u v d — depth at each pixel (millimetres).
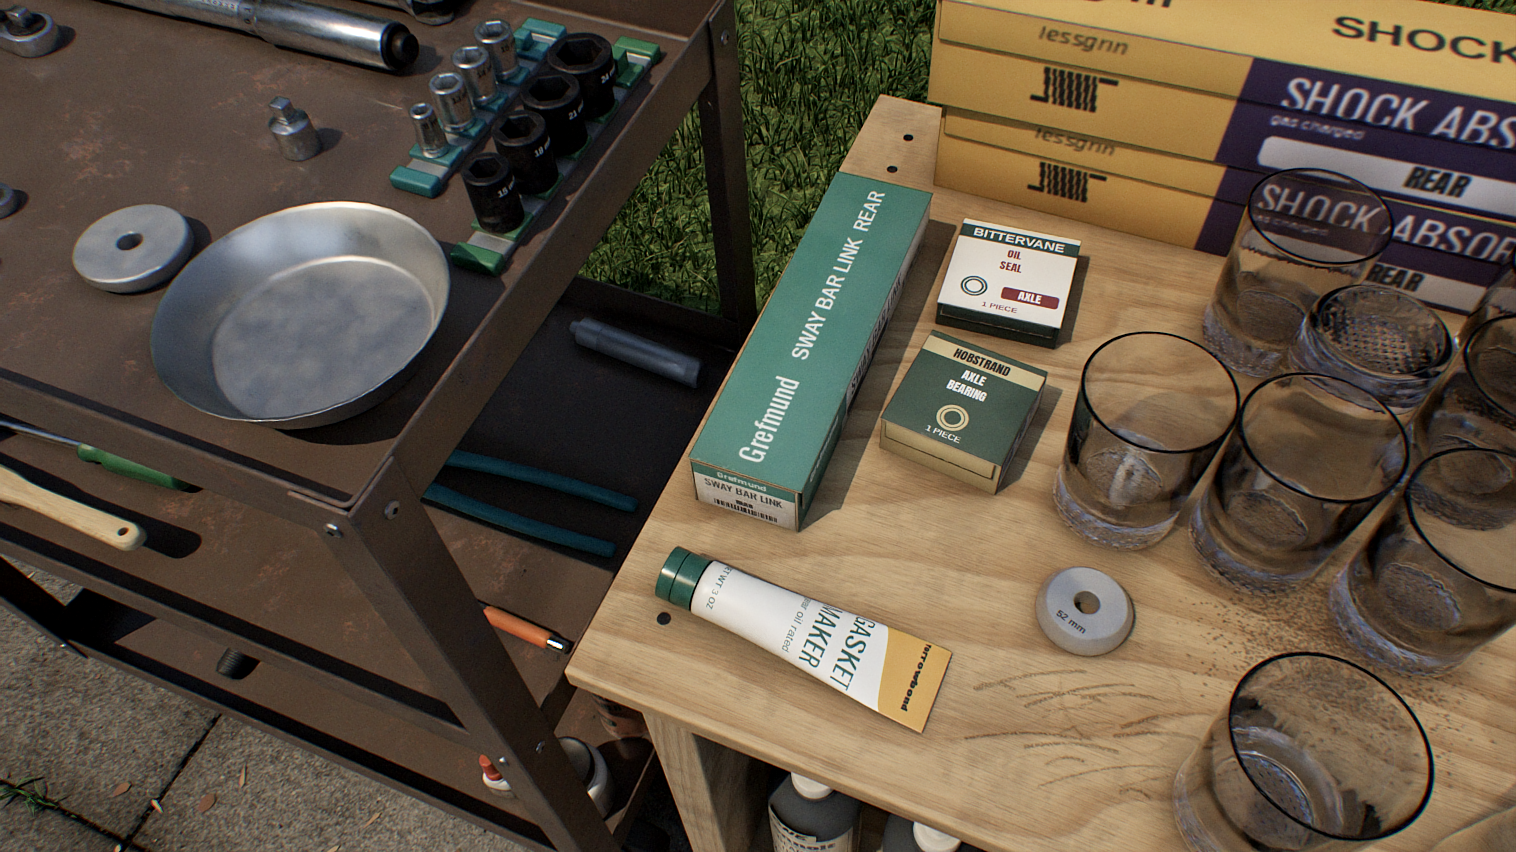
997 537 647
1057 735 576
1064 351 726
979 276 734
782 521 650
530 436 963
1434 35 643
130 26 775
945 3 688
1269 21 658
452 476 942
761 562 643
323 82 732
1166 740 573
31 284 632
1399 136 649
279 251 605
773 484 619
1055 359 723
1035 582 628
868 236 729
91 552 912
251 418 518
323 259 614
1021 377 671
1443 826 544
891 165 839
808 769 572
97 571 901
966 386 668
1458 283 713
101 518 876
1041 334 715
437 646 600
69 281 632
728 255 913
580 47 673
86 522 876
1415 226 690
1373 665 593
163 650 1219
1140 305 747
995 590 627
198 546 911
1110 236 786
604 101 679
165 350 550
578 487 913
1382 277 732
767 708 591
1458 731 571
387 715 1165
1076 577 614
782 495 625
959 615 618
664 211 1766
